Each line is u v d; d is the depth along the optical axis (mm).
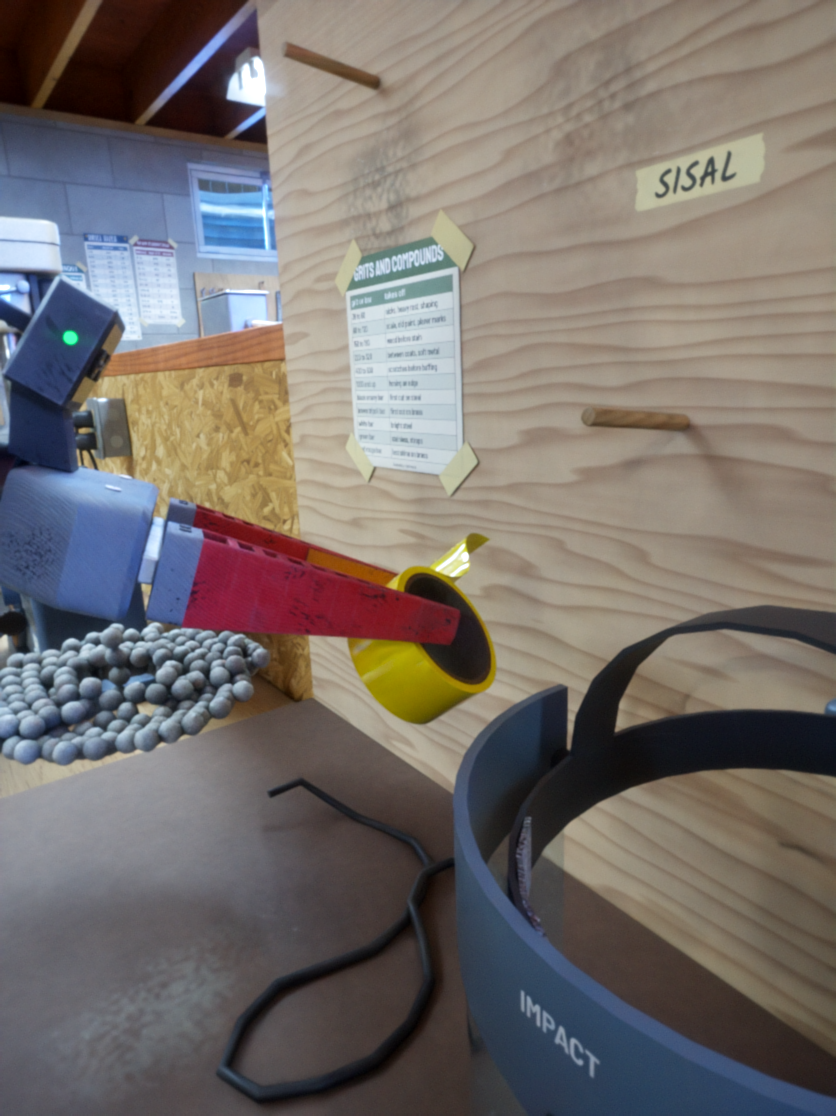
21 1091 370
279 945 459
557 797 275
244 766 674
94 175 3059
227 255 3497
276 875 524
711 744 316
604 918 470
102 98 3117
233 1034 390
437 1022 400
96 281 3134
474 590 544
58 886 522
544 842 271
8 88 2916
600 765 295
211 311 950
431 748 634
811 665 345
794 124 308
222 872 530
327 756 686
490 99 444
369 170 556
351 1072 367
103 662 513
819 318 314
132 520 237
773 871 381
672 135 353
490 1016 195
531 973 171
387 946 454
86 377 266
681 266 362
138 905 500
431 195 504
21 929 482
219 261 3431
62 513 235
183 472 1105
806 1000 379
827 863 356
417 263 527
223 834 574
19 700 463
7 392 1439
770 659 361
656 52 352
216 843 563
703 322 358
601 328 408
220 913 489
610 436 416
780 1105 132
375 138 543
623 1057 151
